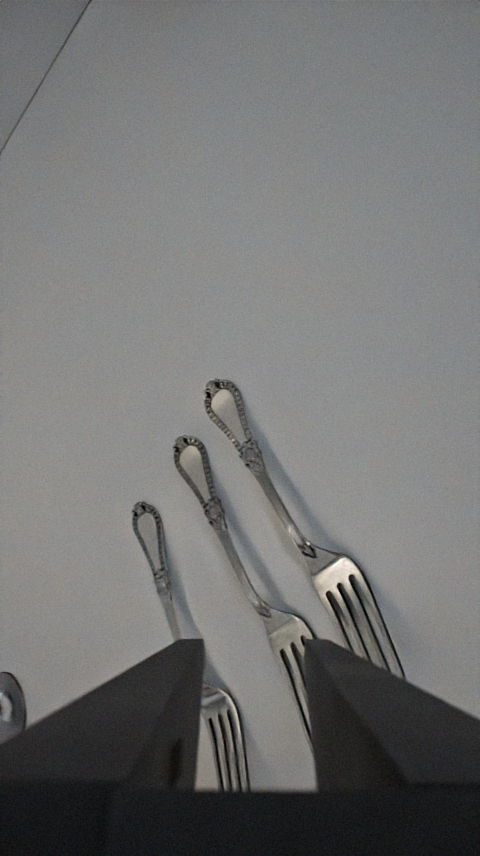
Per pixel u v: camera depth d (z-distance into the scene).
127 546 0.379
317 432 0.289
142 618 0.365
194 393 0.348
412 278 0.262
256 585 0.308
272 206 0.319
